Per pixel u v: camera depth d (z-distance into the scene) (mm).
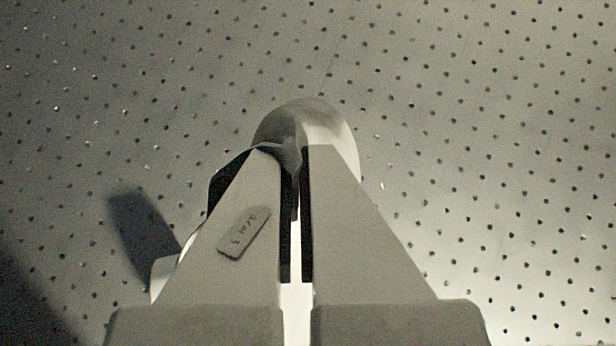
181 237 552
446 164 563
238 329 68
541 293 548
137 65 581
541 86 576
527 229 552
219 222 89
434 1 591
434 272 546
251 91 585
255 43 584
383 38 585
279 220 91
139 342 67
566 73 578
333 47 583
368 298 75
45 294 544
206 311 70
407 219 554
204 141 568
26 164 564
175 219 555
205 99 575
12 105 574
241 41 585
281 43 584
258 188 97
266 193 96
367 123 570
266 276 79
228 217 90
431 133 568
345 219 90
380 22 588
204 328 68
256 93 576
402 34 585
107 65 581
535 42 584
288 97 575
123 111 573
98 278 546
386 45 584
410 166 563
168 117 572
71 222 555
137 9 591
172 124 571
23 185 561
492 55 581
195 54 583
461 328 69
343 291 76
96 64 581
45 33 587
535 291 543
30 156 566
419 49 583
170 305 72
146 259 549
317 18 589
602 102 573
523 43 583
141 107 574
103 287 545
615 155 564
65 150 567
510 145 566
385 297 75
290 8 590
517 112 572
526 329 537
